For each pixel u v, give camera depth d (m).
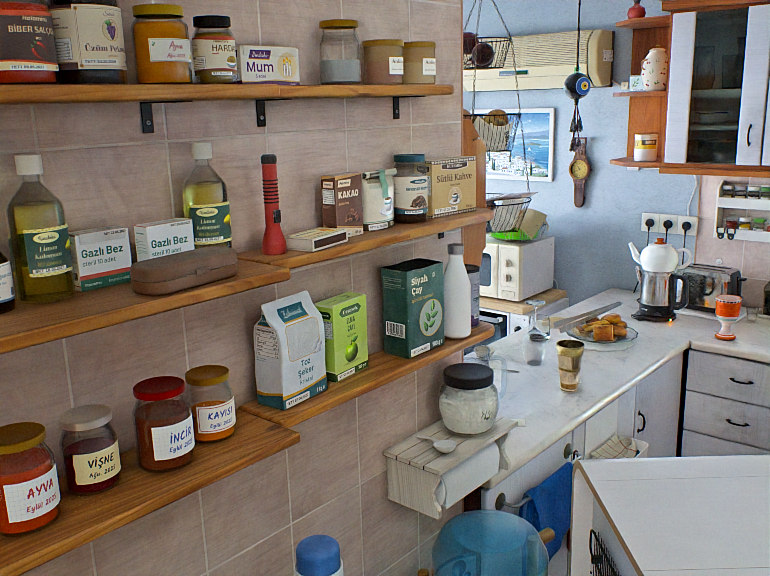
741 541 1.252
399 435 1.711
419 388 1.745
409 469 1.645
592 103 3.631
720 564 1.193
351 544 1.634
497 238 3.693
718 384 2.903
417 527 1.818
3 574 0.877
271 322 1.279
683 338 2.944
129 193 1.120
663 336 2.976
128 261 1.085
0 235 0.987
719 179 3.320
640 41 3.412
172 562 1.274
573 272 3.878
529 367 2.677
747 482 1.441
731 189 3.290
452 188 1.616
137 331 1.162
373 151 1.514
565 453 2.248
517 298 3.636
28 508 0.933
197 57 1.075
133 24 1.088
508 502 2.028
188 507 1.283
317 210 1.418
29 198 1.009
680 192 3.442
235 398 1.329
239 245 1.289
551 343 2.931
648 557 1.217
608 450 2.426
